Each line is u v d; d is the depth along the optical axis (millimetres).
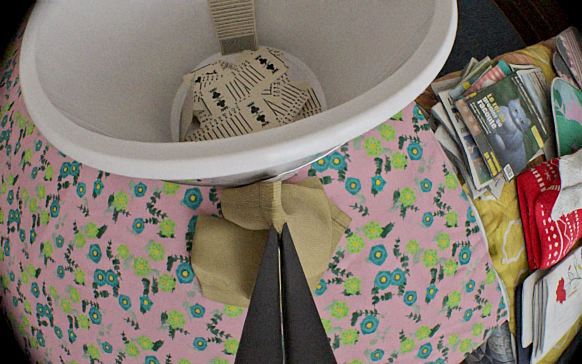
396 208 367
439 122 605
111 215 331
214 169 92
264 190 199
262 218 211
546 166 598
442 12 116
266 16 326
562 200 554
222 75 356
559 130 621
